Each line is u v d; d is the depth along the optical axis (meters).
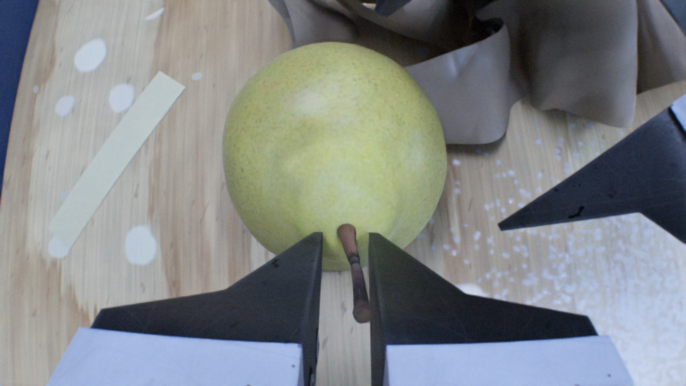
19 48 0.316
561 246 0.239
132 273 0.264
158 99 0.291
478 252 0.244
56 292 0.267
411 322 0.082
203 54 0.297
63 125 0.298
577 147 0.252
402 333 0.079
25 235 0.280
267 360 0.071
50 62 0.315
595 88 0.215
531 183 0.250
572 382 0.064
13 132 0.303
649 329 0.220
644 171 0.102
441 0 0.220
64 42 0.318
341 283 0.249
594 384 0.064
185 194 0.273
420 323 0.081
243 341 0.077
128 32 0.311
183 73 0.295
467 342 0.077
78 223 0.276
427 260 0.247
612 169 0.109
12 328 0.264
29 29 0.328
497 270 0.241
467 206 0.251
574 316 0.081
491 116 0.229
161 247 0.266
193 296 0.091
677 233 0.097
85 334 0.073
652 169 0.100
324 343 0.242
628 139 0.104
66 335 0.259
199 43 0.300
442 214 0.252
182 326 0.080
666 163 0.097
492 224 0.247
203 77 0.292
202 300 0.089
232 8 0.304
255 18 0.299
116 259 0.267
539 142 0.255
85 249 0.272
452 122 0.236
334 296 0.247
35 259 0.274
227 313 0.084
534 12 0.227
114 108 0.295
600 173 0.112
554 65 0.227
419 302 0.090
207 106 0.286
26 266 0.274
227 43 0.297
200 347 0.072
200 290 0.257
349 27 0.269
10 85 0.307
